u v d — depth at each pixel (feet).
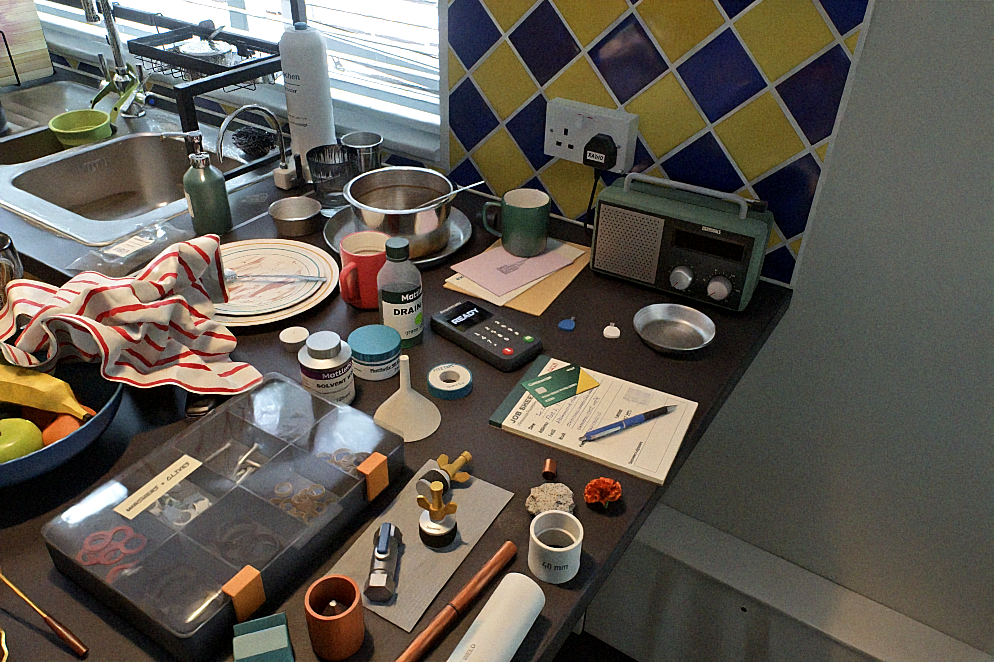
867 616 4.481
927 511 4.121
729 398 4.488
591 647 5.596
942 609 4.348
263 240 4.115
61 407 2.728
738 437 4.580
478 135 4.591
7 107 5.910
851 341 3.920
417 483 2.660
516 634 2.158
